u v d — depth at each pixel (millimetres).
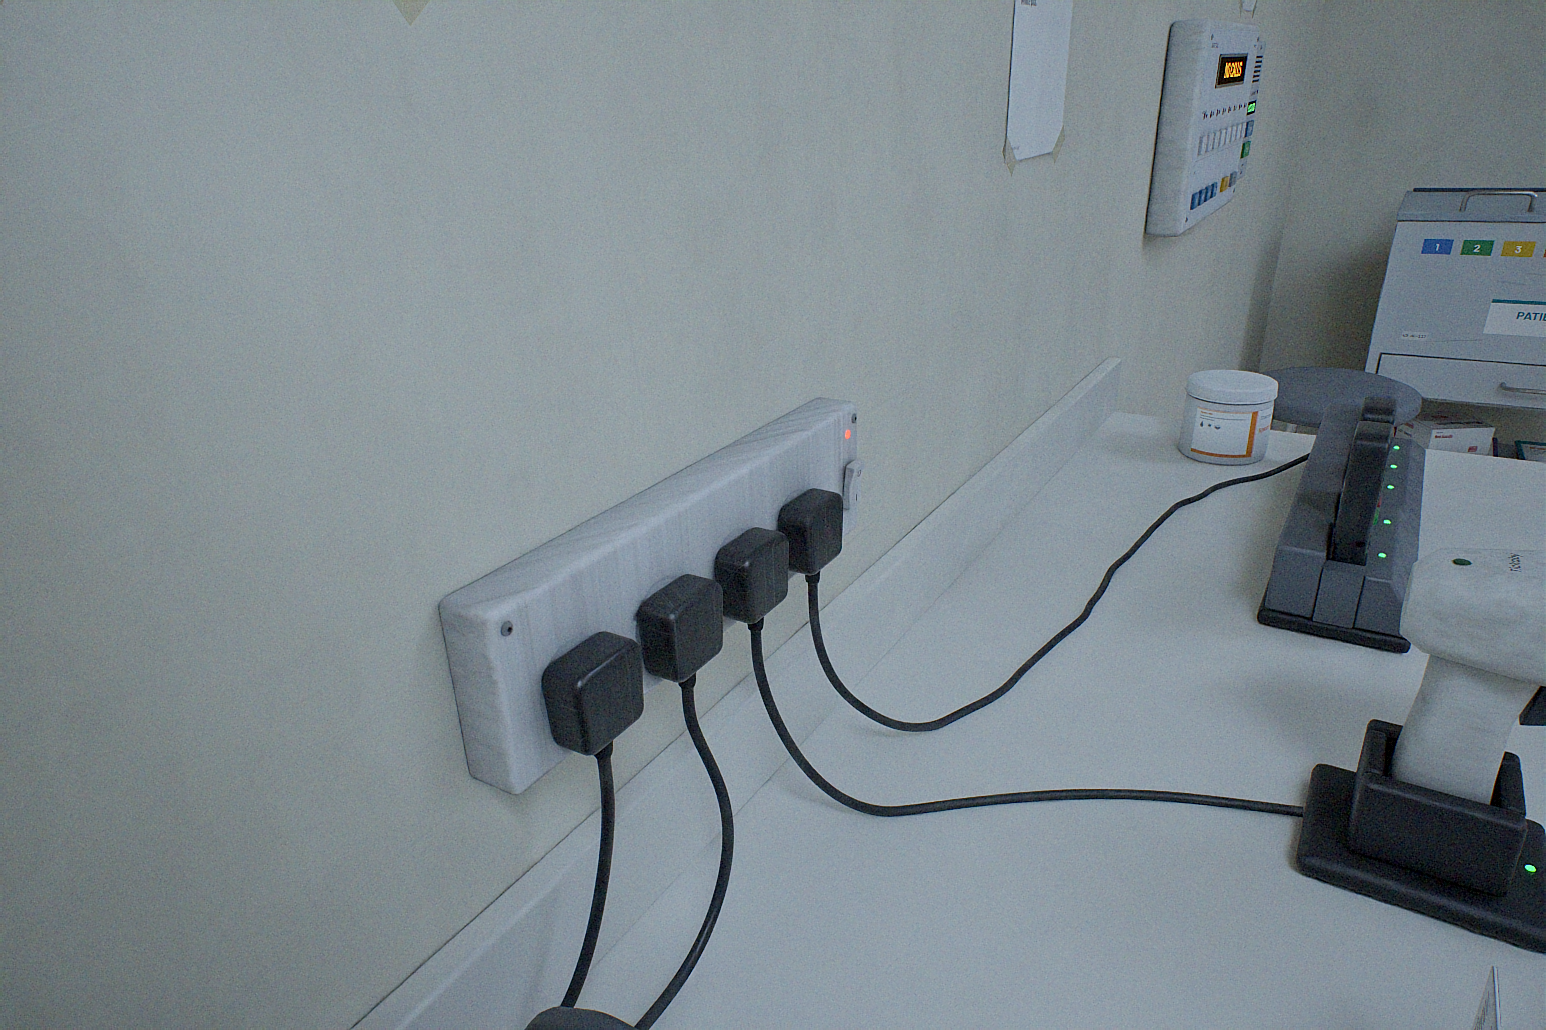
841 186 607
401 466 366
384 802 389
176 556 303
